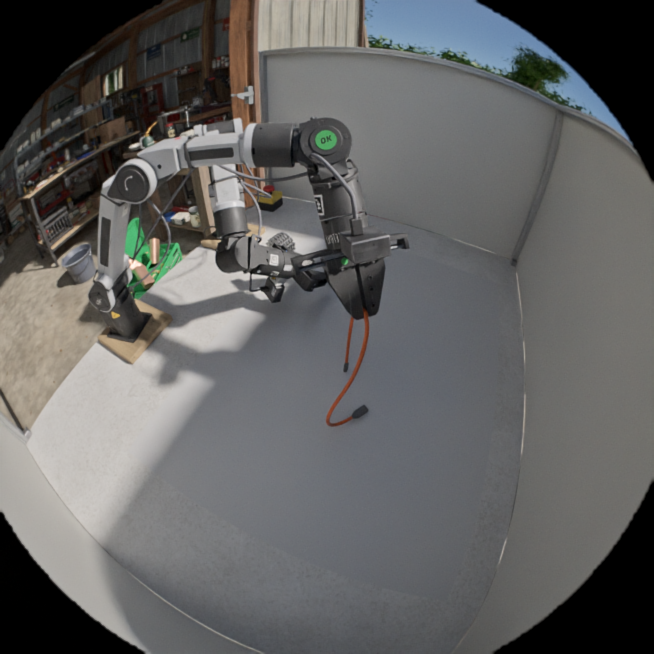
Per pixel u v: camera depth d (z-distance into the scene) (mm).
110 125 2143
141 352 572
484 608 250
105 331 592
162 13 2024
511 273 802
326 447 465
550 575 173
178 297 694
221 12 2272
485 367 570
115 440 444
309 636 257
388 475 432
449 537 358
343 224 329
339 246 341
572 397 342
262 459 447
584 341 349
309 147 294
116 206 356
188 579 305
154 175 316
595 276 342
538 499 317
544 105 458
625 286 247
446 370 566
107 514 350
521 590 206
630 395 196
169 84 3566
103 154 2751
